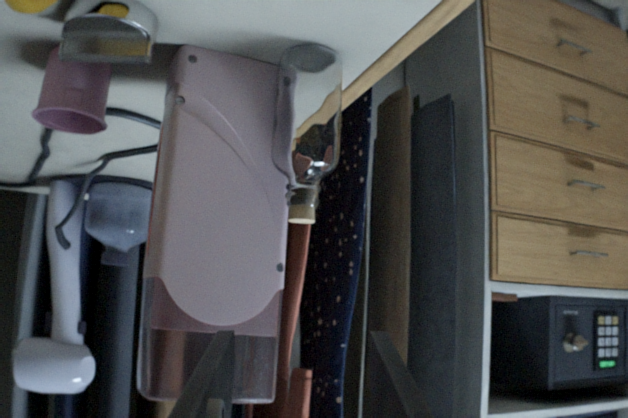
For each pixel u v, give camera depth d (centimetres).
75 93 31.5
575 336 135.5
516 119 135.8
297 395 96.6
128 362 84.1
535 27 145.2
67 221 62.9
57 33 31.0
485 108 134.9
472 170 136.0
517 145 134.4
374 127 170.8
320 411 112.9
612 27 159.6
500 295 133.0
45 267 91.6
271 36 31.1
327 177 125.1
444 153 120.8
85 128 35.4
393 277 112.7
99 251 116.7
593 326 143.2
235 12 28.7
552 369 135.1
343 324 108.7
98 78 32.9
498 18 140.4
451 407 106.9
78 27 27.8
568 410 129.3
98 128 35.0
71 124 35.3
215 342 13.4
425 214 123.8
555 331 137.9
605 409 134.1
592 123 141.6
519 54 141.2
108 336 83.9
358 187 109.6
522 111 137.1
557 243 133.8
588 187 141.6
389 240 116.2
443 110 123.0
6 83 38.3
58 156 57.5
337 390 107.8
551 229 133.8
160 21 29.7
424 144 127.8
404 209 112.8
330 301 114.7
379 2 27.1
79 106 31.5
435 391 111.8
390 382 11.0
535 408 129.6
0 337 122.9
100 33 28.3
